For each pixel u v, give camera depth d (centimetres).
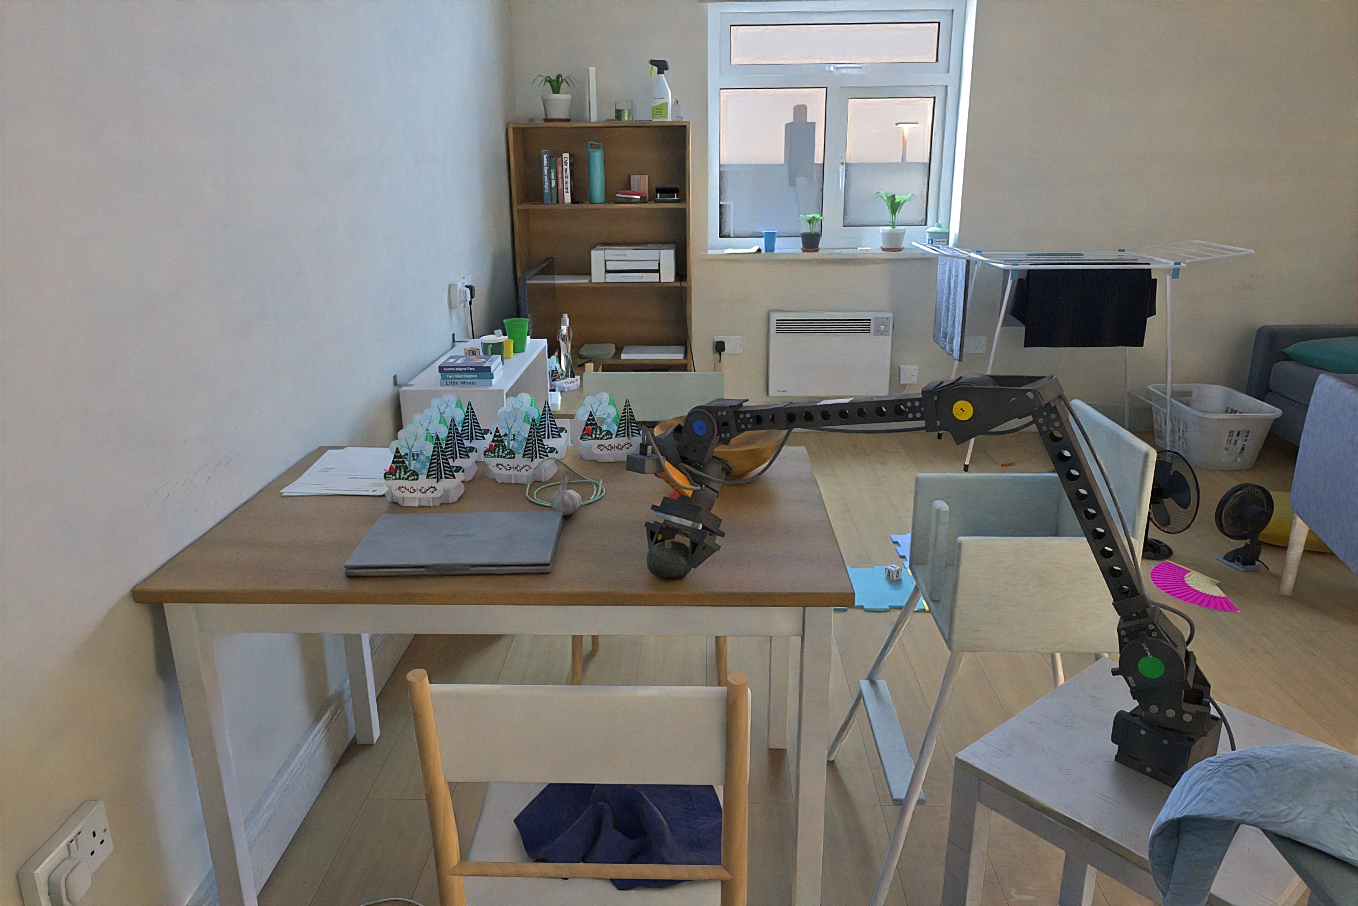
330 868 191.4
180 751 160.8
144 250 150.4
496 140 404.1
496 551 151.5
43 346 127.4
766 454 186.2
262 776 190.6
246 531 167.0
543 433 204.8
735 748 102.7
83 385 135.7
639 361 448.4
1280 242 453.2
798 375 471.6
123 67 145.0
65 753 131.9
